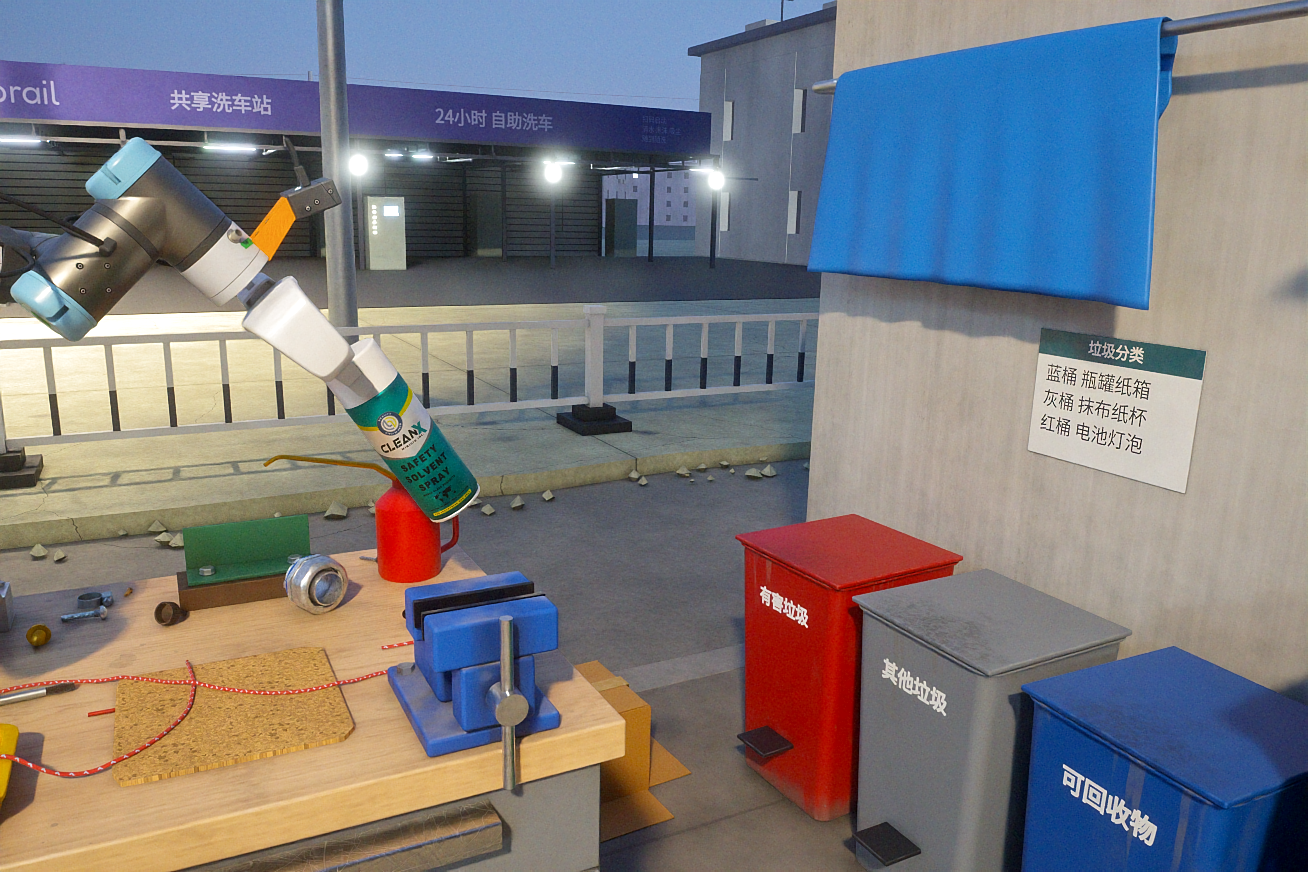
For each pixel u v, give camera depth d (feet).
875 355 7.916
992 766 5.354
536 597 2.479
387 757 2.385
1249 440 5.214
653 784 7.261
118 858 2.038
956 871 5.555
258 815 2.166
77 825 2.073
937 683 5.501
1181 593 5.657
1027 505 6.642
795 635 6.769
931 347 7.335
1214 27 4.824
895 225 6.963
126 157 2.422
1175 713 4.660
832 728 6.635
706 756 7.683
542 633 2.415
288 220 2.703
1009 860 5.682
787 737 7.023
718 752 7.745
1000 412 6.785
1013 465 6.722
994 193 6.111
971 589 6.232
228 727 2.474
